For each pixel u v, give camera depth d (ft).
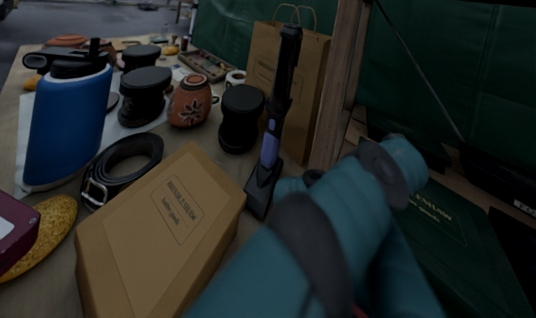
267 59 1.522
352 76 1.454
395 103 1.699
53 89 0.826
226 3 3.400
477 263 0.499
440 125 1.503
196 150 1.003
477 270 0.484
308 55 1.246
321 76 1.317
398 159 0.198
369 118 1.142
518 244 0.562
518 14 1.309
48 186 0.853
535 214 0.769
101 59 0.970
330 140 0.595
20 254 0.532
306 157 1.254
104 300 0.502
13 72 1.688
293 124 1.273
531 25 1.268
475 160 0.924
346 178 0.166
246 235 0.815
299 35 0.976
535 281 0.487
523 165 1.213
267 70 1.509
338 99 0.592
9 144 1.041
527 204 0.785
